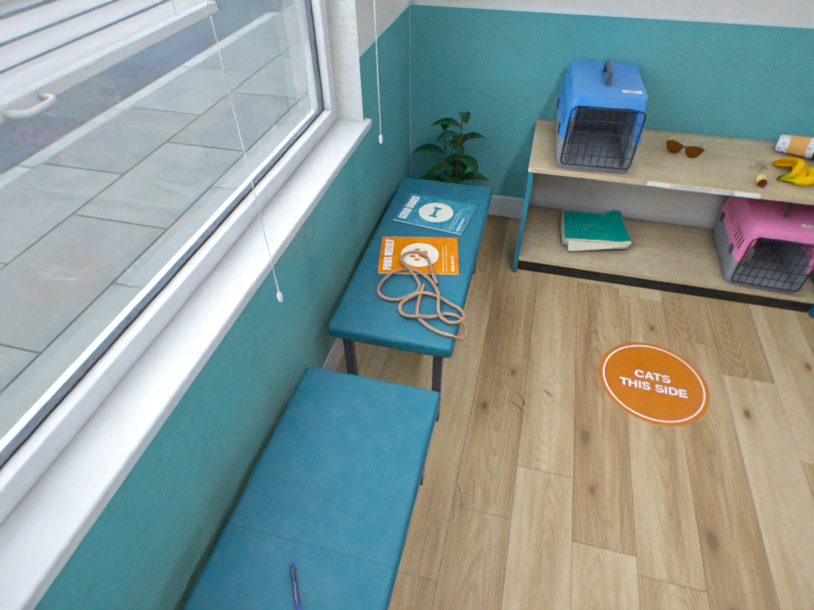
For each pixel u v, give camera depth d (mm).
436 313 1626
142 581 1024
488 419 1853
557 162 2052
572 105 1888
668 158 2106
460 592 1439
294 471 1235
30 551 774
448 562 1498
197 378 1096
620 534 1553
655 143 2204
